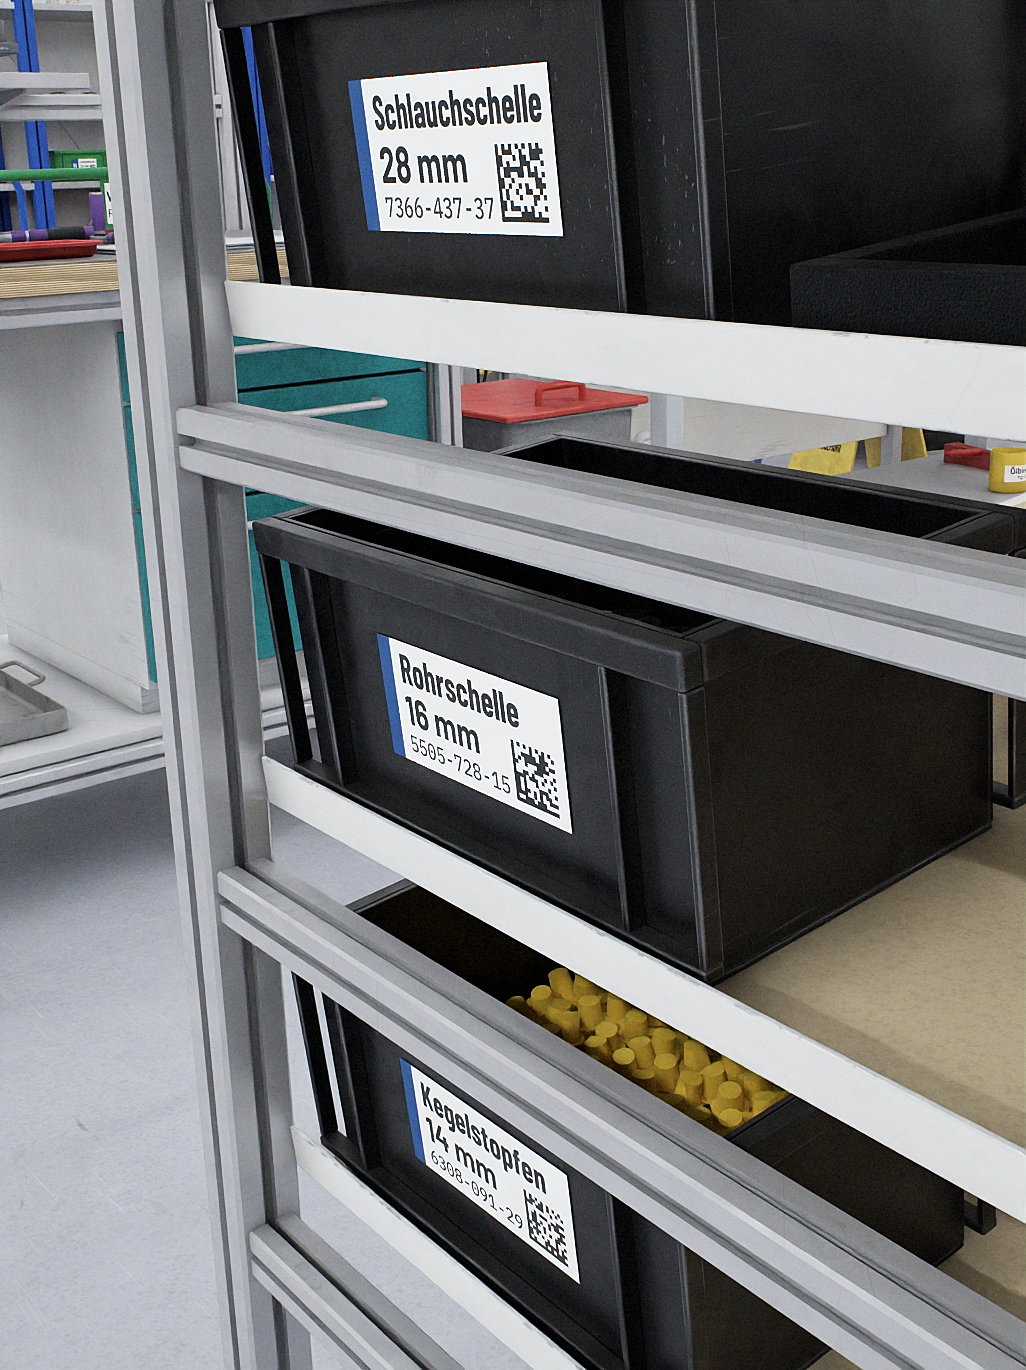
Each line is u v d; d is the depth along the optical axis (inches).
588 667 24.75
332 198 28.11
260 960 34.63
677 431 118.70
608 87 21.47
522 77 23.26
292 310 28.85
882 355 18.78
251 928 32.68
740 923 25.04
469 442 114.00
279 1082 35.69
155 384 30.56
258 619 96.65
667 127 21.37
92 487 94.50
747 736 24.16
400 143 26.03
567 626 24.11
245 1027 34.79
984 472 169.13
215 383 30.96
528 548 22.87
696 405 159.73
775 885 25.35
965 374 17.96
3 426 103.53
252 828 33.75
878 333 19.13
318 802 31.90
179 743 33.32
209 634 32.10
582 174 22.94
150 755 93.68
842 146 22.60
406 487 24.97
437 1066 27.93
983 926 25.80
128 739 92.93
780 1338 28.24
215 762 32.85
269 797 33.66
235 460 29.12
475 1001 28.03
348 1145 35.24
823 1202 22.43
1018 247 21.71
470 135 24.58
